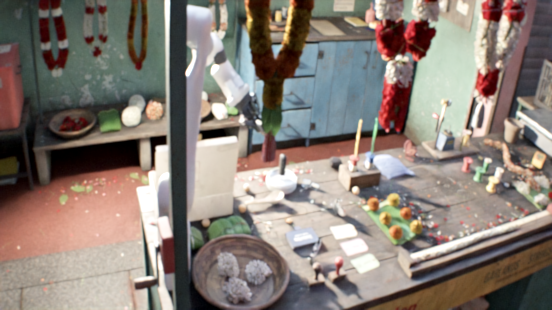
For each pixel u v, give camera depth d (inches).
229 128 149.51
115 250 105.76
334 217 74.05
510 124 99.79
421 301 65.73
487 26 47.86
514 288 85.31
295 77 153.15
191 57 144.09
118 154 138.50
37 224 109.40
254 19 37.15
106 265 101.57
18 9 117.40
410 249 69.28
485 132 129.27
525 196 84.09
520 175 90.33
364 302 60.14
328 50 139.76
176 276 47.78
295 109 155.61
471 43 130.83
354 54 143.93
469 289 70.24
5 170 123.14
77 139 121.35
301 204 76.02
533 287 82.91
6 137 130.37
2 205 113.26
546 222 75.78
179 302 49.42
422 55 44.51
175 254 46.56
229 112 139.15
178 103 40.01
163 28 136.76
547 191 85.96
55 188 121.83
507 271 73.36
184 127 41.18
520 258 73.52
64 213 114.06
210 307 57.06
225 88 64.59
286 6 149.09
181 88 39.55
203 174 66.53
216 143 64.61
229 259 61.72
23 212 112.23
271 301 55.65
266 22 37.62
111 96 139.03
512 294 85.87
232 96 64.08
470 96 133.78
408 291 63.17
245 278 61.26
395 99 45.98
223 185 69.11
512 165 91.20
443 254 68.08
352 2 157.48
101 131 124.87
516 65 122.01
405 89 46.34
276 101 41.39
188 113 50.77
